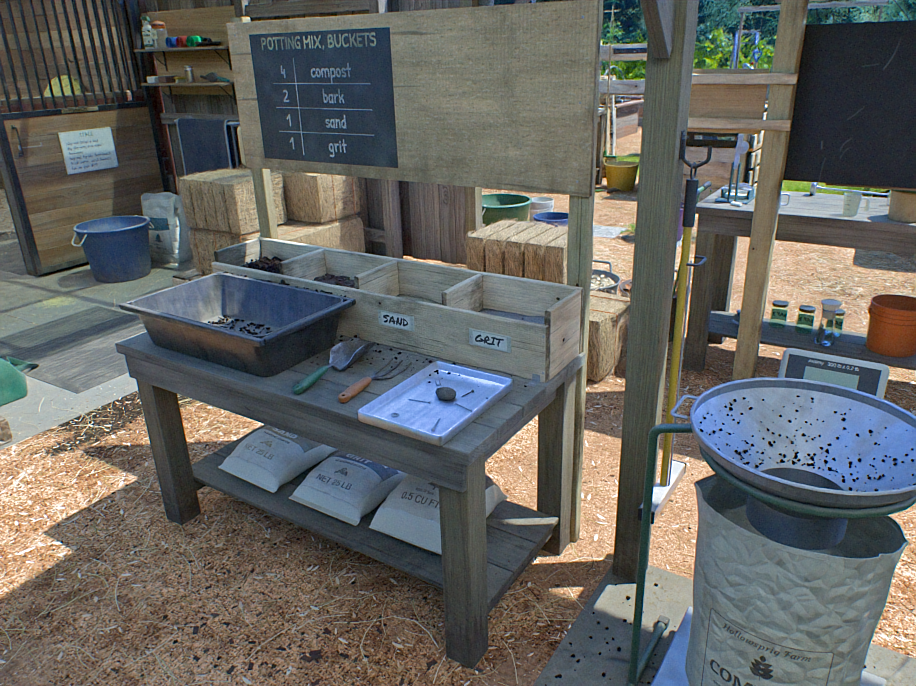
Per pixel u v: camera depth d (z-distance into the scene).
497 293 2.262
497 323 2.017
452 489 1.778
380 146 2.327
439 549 2.117
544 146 2.014
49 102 5.540
